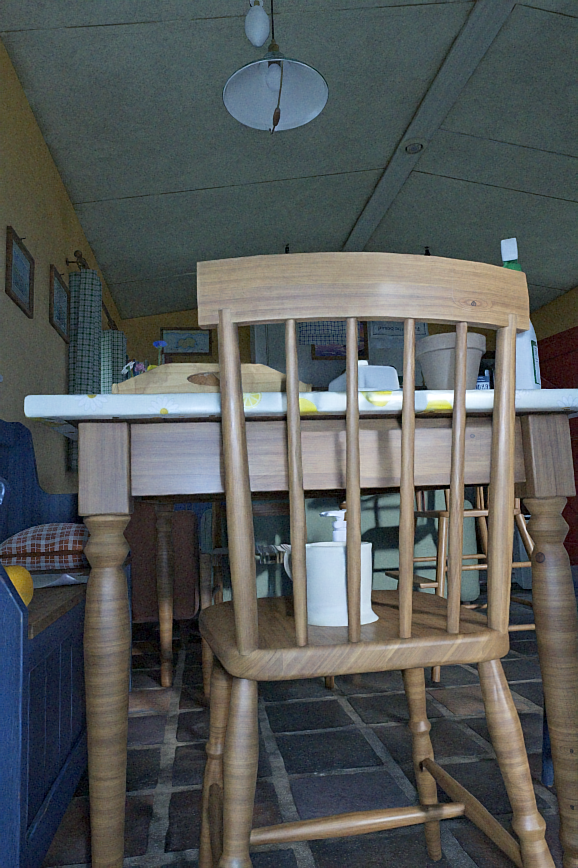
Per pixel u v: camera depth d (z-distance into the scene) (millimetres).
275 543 2630
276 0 2226
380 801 1217
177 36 2302
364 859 1022
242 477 650
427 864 1001
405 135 3275
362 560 784
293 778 1340
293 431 651
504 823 1117
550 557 913
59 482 2890
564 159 3377
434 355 937
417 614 817
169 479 861
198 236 4025
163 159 3077
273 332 5080
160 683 2107
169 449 866
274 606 928
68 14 2108
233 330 651
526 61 2727
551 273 4786
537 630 922
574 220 3984
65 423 847
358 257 653
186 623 2601
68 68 2352
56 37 2188
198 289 657
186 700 1909
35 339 2519
